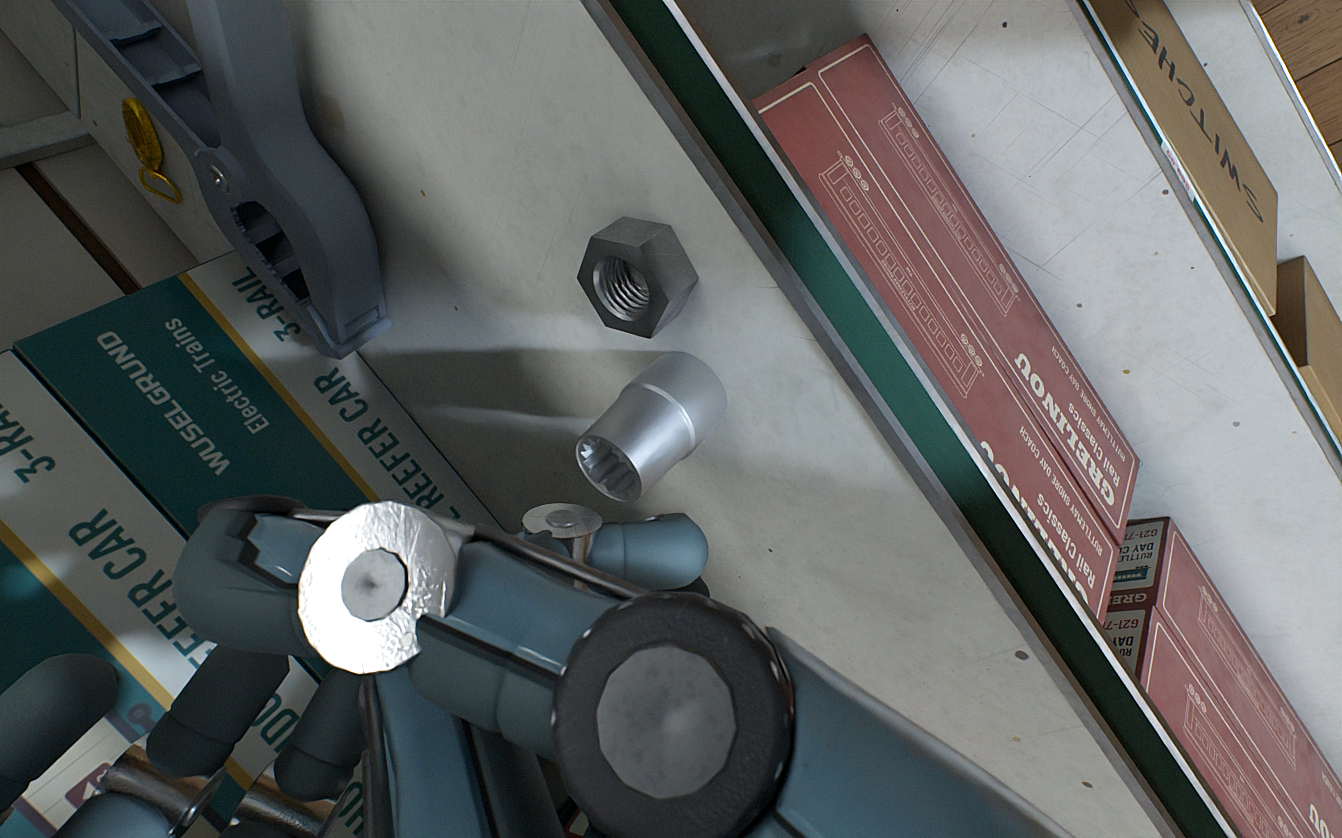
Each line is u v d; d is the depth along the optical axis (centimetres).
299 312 30.9
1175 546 60.7
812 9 55.7
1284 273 77.1
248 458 32.2
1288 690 64.9
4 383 27.9
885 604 24.7
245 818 13.7
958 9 50.3
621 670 6.8
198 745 13.2
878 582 24.3
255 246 30.1
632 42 18.4
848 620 26.4
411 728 8.7
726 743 6.5
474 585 7.7
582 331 25.8
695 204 20.0
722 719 6.5
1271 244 65.8
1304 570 58.3
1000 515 22.7
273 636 8.0
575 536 13.4
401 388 36.2
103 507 28.6
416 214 27.5
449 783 7.8
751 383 22.5
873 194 47.3
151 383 30.9
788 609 28.1
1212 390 54.7
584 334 25.8
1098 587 50.2
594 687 6.8
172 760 13.0
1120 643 53.9
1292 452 54.0
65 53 36.6
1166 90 60.5
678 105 18.8
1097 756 23.1
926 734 7.0
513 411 31.4
